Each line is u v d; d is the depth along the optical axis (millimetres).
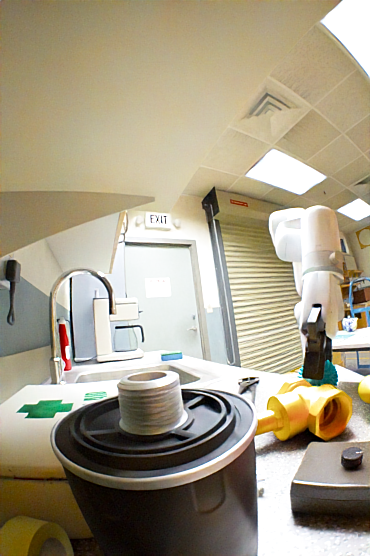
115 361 944
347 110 1332
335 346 1233
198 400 84
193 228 2666
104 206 355
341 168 2250
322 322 278
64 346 721
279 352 2692
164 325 2235
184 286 2456
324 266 306
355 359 2666
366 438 131
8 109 141
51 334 514
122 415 65
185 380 637
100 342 926
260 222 2989
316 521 62
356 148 1839
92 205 345
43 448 91
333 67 928
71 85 149
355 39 609
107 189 354
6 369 291
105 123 216
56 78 134
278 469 136
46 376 555
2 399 243
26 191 294
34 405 166
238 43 130
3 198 271
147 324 2159
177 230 2557
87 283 1374
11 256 296
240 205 2686
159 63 150
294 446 166
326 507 66
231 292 2606
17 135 183
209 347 2324
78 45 106
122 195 376
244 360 2435
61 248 784
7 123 159
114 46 120
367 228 4279
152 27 108
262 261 2971
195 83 181
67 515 61
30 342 478
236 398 83
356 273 4340
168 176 349
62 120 191
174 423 64
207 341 2333
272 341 2693
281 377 423
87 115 196
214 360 2319
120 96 183
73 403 189
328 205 3299
